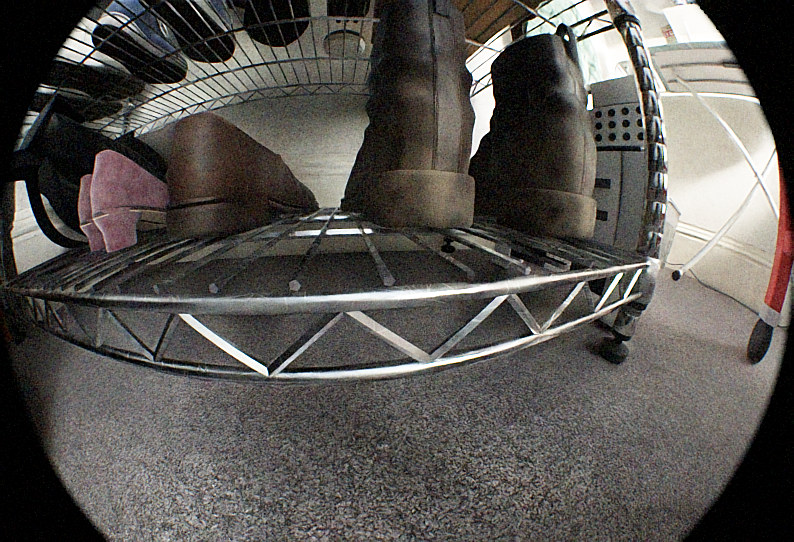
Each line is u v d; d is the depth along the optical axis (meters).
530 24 0.303
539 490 0.057
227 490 0.050
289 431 0.097
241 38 0.268
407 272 0.373
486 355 0.070
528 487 0.061
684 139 0.278
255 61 0.310
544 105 0.111
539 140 0.123
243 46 0.281
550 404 0.111
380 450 0.093
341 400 0.127
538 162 0.130
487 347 0.071
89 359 0.062
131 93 0.126
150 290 0.233
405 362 0.065
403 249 0.518
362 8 0.151
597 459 0.060
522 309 0.068
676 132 0.307
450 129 0.105
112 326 0.122
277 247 0.449
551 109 0.108
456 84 0.098
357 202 0.197
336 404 0.123
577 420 0.092
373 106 0.130
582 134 0.100
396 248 0.513
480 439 0.097
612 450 0.060
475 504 0.059
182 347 0.141
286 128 0.392
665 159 0.074
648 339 0.145
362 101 0.410
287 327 0.203
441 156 0.109
